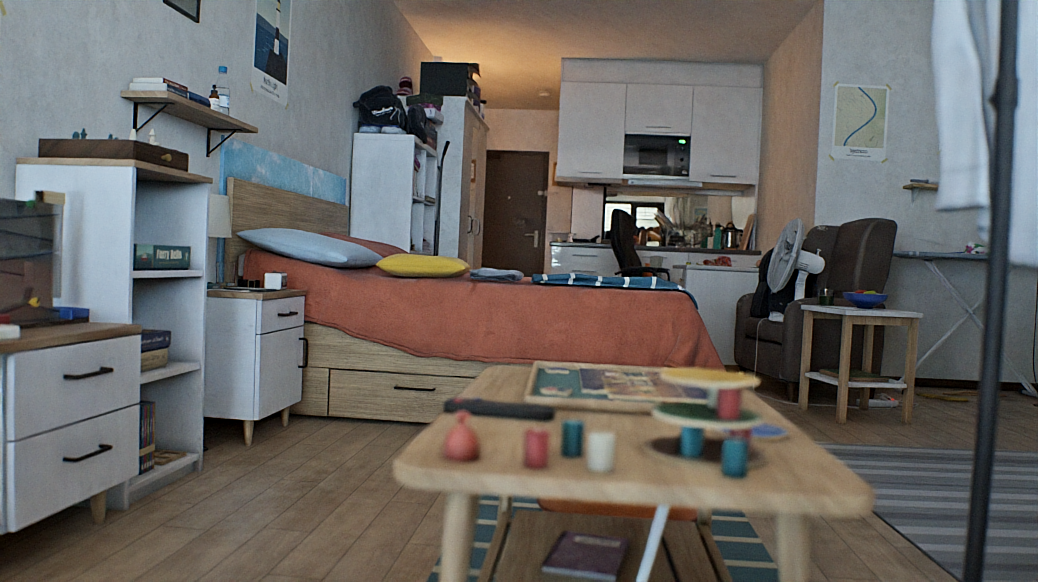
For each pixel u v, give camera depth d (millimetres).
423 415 3180
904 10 4992
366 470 2506
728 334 5110
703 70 6907
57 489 1623
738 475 873
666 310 3078
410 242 4874
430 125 5390
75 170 1963
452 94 5677
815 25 5236
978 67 1092
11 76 1957
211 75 3032
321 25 4218
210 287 2776
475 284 3190
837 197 5071
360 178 4860
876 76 5023
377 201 4855
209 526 1912
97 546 1733
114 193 1955
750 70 6870
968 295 5016
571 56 6955
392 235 4853
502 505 1680
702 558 1412
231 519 1973
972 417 3955
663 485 834
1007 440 3392
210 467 2437
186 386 2376
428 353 3122
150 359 2156
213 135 3080
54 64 2120
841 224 5075
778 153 6185
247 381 2699
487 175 9561
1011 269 4738
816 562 1857
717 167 6913
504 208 9555
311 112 4148
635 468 901
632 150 6973
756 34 6011
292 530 1921
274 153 3644
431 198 5381
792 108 5791
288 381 2970
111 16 2365
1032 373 4994
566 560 1346
